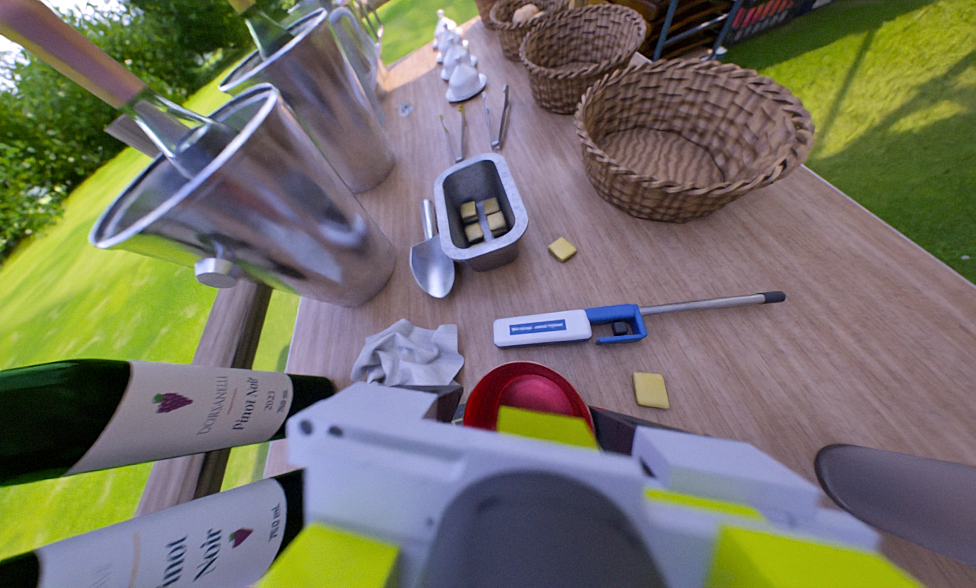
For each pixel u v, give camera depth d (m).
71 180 9.711
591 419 0.121
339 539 0.059
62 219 6.691
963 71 0.912
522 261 0.288
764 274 0.205
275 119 0.173
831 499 0.144
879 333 0.168
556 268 0.270
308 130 0.342
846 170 0.894
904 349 0.160
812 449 0.155
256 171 0.164
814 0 1.235
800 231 0.210
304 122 0.331
